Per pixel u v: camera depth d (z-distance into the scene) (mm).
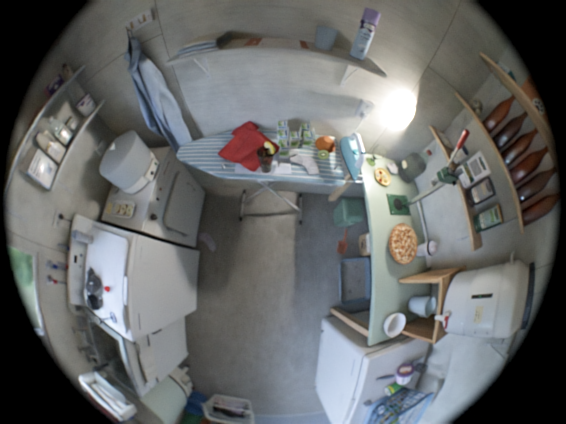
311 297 1313
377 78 508
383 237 801
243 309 1224
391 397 270
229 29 347
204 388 744
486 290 167
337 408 386
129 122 687
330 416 371
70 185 375
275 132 869
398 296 665
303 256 1462
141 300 511
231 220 1541
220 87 616
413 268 732
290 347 1096
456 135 542
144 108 526
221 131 909
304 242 1514
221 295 1255
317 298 1311
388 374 379
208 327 1106
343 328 904
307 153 826
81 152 437
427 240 809
